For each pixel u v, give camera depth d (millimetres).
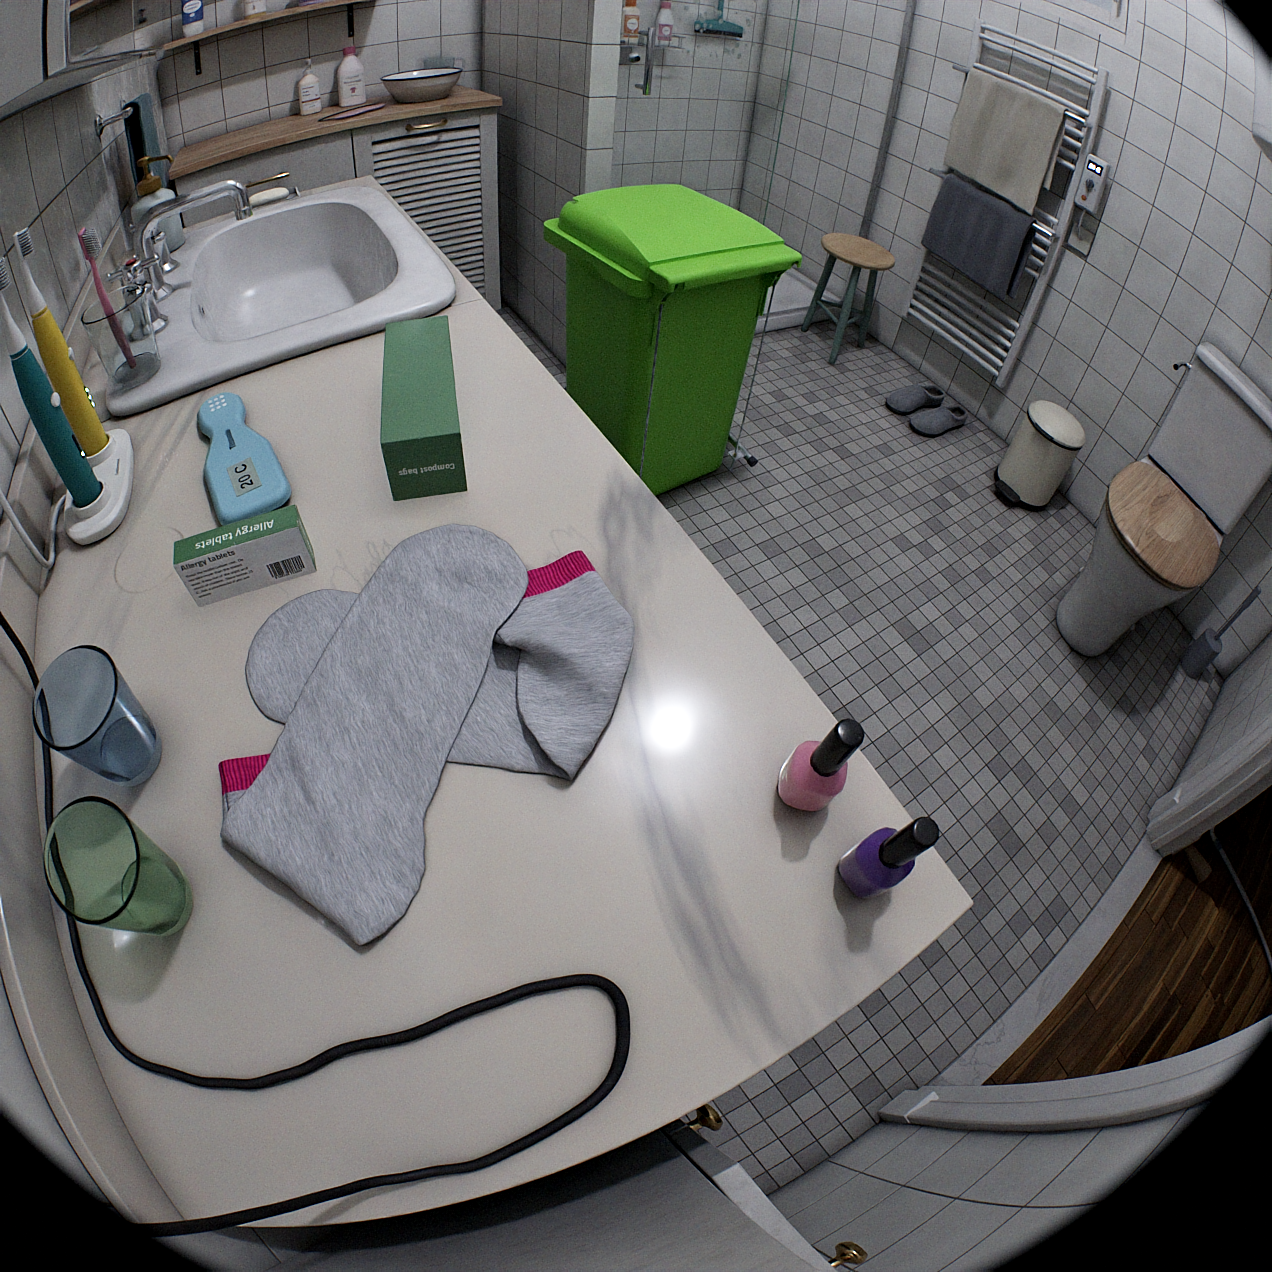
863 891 274
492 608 392
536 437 510
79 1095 131
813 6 1838
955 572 1590
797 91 2165
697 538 1621
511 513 454
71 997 191
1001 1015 827
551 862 297
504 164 1960
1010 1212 222
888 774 1207
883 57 1727
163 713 328
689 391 1470
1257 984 601
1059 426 1583
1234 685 1202
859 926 274
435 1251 187
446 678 359
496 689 359
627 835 309
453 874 289
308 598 392
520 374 569
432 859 293
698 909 283
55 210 521
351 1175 170
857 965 259
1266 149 533
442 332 512
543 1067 225
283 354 572
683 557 435
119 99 817
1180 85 808
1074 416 1714
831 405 2056
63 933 219
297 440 498
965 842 1095
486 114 1646
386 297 636
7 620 309
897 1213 372
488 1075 220
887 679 1363
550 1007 247
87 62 270
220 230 821
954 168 1600
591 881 291
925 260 1969
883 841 271
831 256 2098
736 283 1303
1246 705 990
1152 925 882
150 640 361
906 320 2237
